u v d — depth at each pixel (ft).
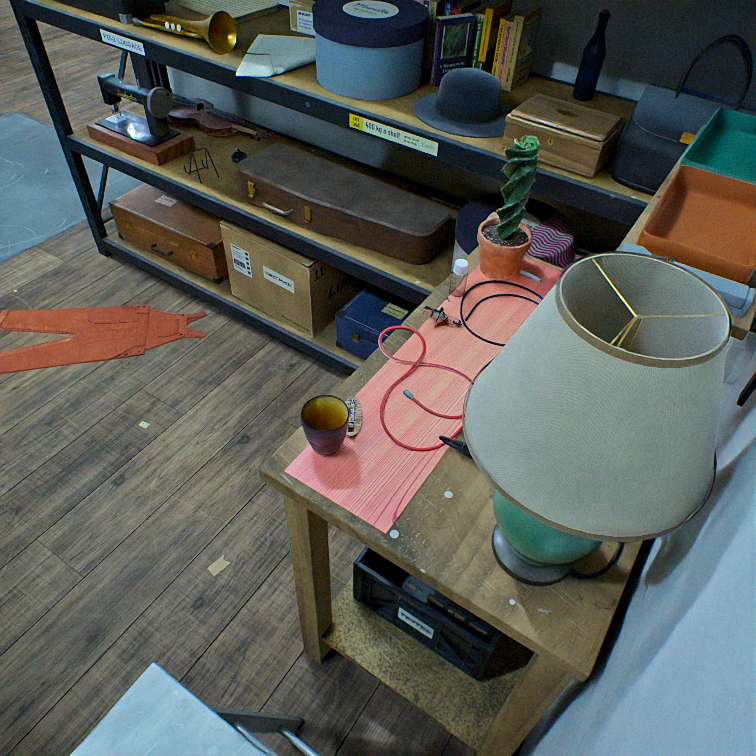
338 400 3.576
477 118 5.274
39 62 7.631
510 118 4.833
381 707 5.430
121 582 6.106
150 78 9.624
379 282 6.609
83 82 14.258
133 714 2.529
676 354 2.557
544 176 4.837
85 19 6.743
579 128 4.664
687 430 2.047
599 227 7.026
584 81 6.184
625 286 2.436
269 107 8.701
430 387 4.079
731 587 1.703
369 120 5.432
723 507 2.255
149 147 7.842
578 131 4.631
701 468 2.215
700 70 5.586
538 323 2.181
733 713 1.281
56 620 5.825
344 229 6.781
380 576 4.920
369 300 7.912
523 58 5.841
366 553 5.085
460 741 5.276
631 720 2.048
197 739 2.477
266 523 6.625
